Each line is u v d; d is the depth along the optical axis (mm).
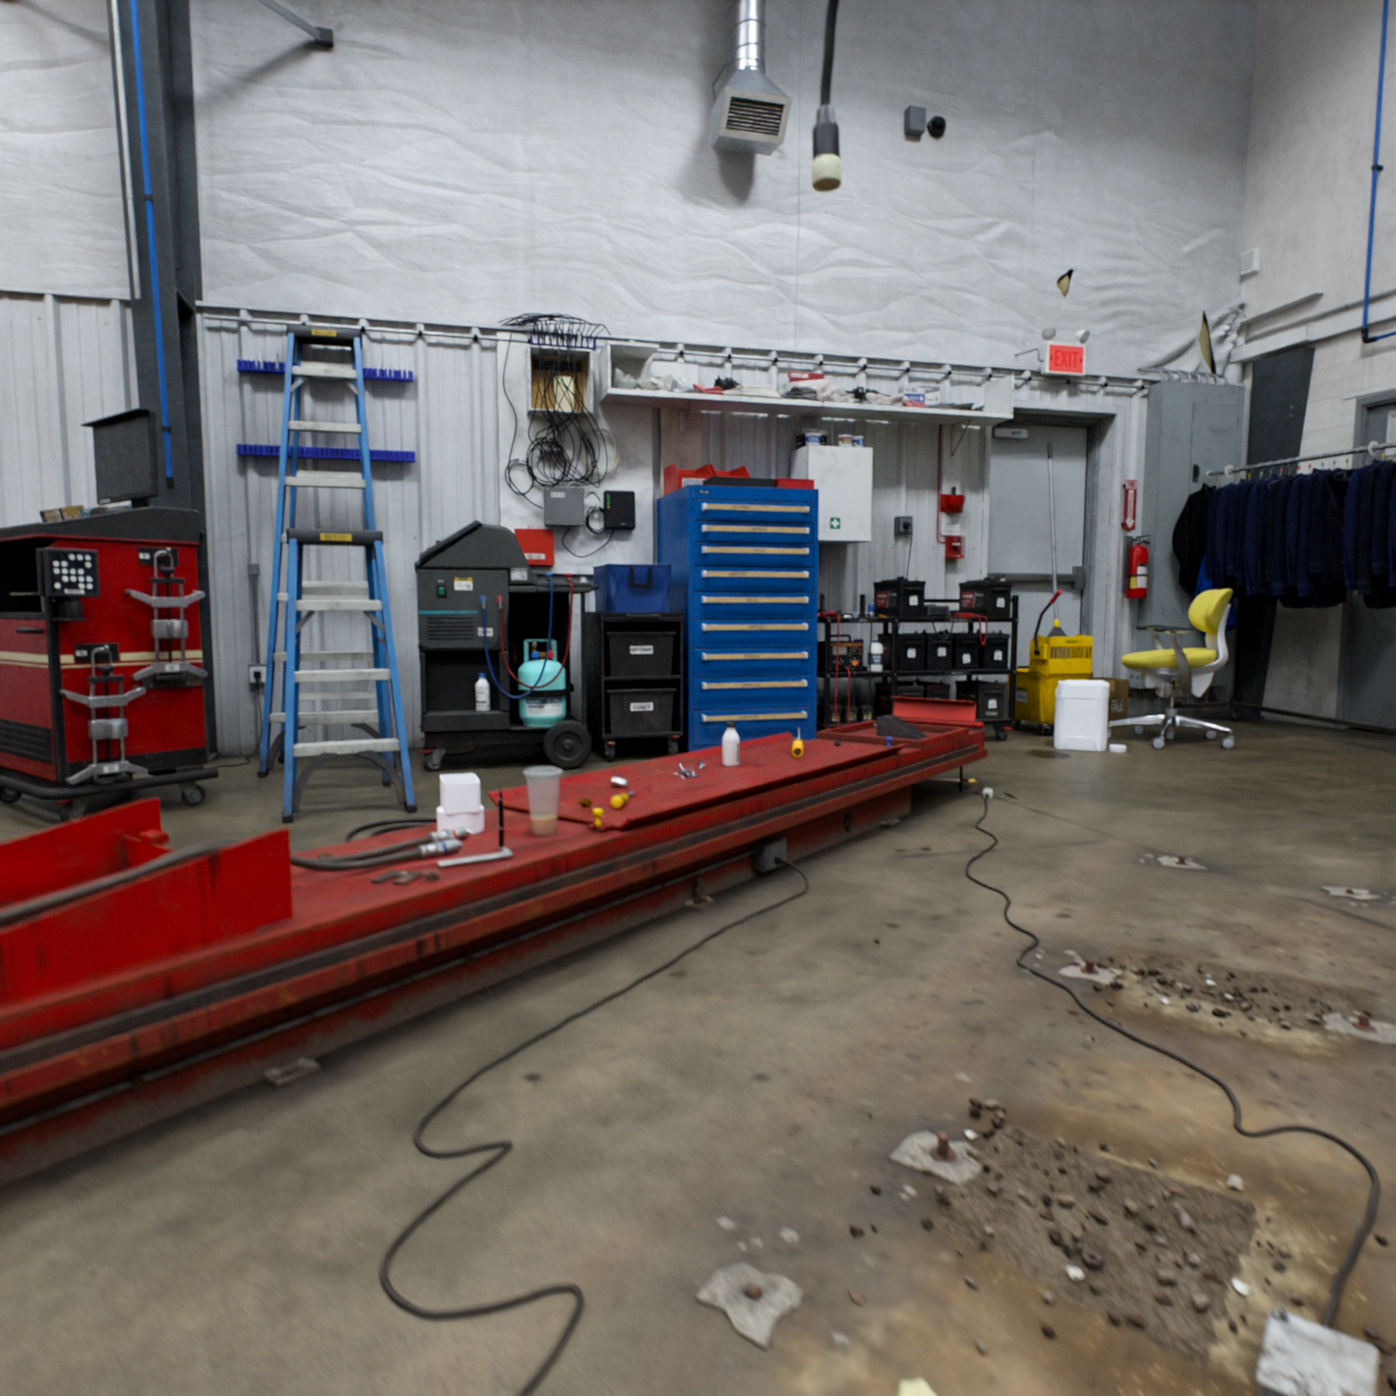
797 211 6054
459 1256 1191
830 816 3230
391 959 1725
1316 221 6424
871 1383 996
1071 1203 1275
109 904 1428
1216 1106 1548
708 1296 1113
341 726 5414
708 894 2677
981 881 2821
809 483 5291
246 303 5264
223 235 5195
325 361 5216
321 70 5257
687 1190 1326
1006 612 5671
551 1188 1330
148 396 4631
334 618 5351
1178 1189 1313
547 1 5526
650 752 5338
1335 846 3233
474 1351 1039
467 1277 1153
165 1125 1492
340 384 5250
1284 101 6635
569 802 2639
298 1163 1390
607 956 2215
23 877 1739
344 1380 1000
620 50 5669
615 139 5701
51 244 4962
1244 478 6965
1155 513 6625
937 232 6306
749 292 6007
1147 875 2884
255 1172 1368
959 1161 1384
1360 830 3465
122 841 1877
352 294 5381
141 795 4118
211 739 5200
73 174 4963
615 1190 1326
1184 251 6832
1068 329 6650
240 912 1599
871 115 6148
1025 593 6783
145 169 4412
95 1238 1225
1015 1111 1533
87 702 3470
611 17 5629
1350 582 5497
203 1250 1202
